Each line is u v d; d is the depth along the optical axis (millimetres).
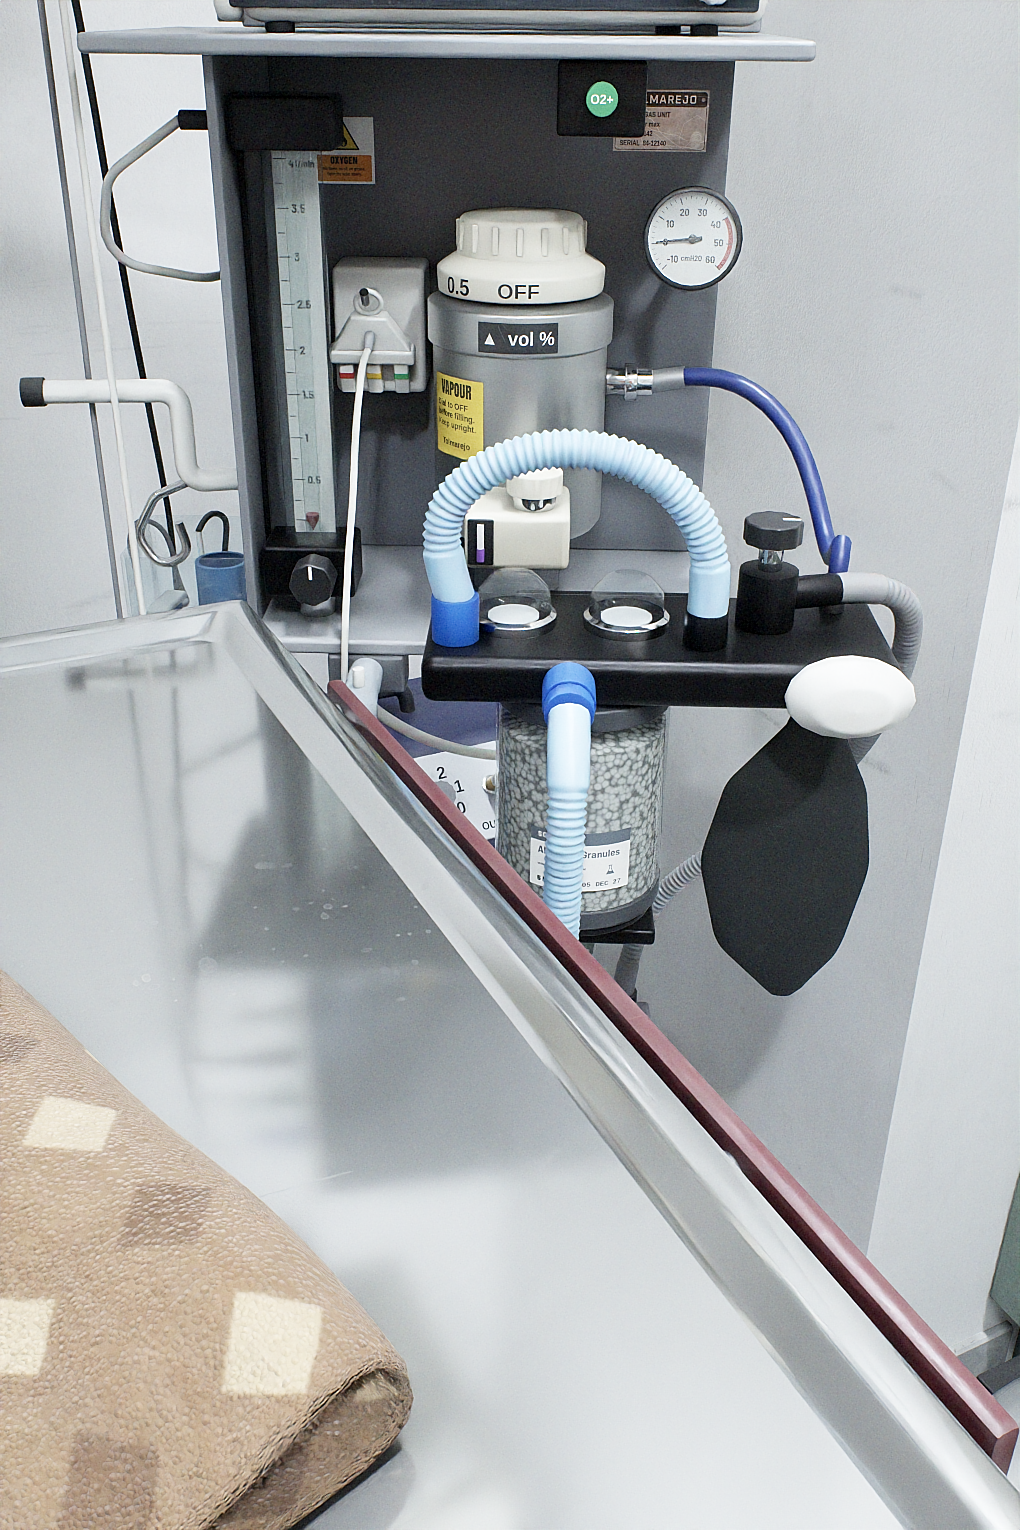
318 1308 346
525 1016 505
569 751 717
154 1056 486
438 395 899
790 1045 1338
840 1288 389
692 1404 367
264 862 596
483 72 893
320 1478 342
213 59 753
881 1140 1235
